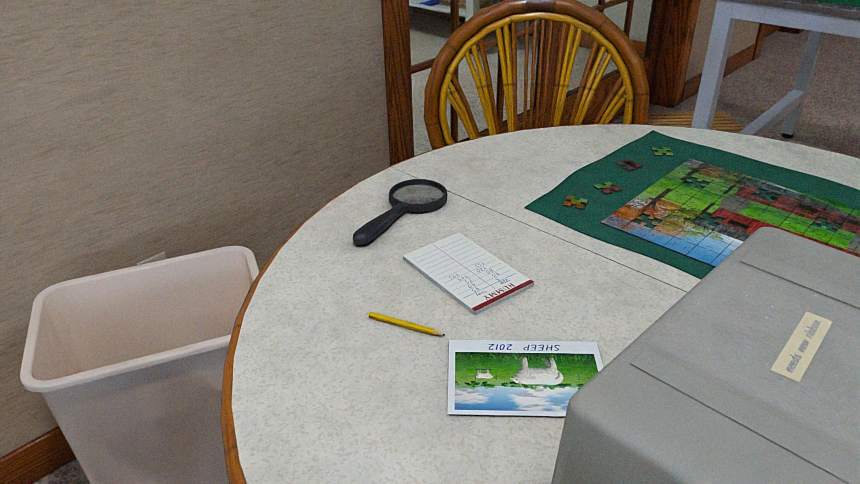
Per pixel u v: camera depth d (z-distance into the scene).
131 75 1.273
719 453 0.390
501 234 0.851
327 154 1.721
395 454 0.553
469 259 0.792
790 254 0.569
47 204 1.245
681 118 3.087
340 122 1.714
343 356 0.658
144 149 1.348
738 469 0.379
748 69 3.768
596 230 0.852
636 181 0.969
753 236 0.596
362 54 1.684
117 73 1.252
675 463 0.384
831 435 0.399
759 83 3.558
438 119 1.396
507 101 1.371
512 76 1.356
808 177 0.969
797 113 2.851
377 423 0.583
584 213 0.891
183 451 1.176
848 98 3.341
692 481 0.375
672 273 0.769
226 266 1.313
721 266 0.556
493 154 1.062
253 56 1.455
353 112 1.735
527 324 0.695
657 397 0.429
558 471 0.460
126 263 1.412
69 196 1.270
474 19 1.317
